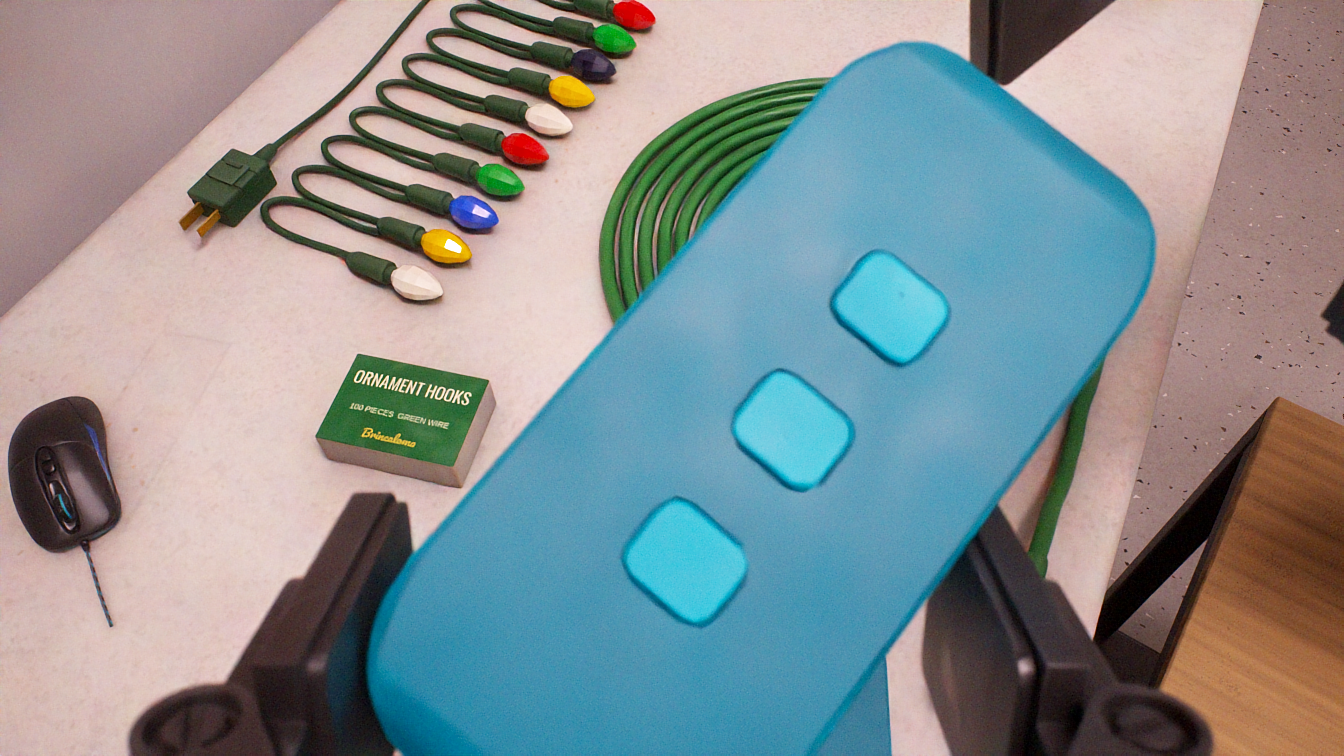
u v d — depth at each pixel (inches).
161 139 25.15
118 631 17.66
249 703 4.17
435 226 22.86
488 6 27.09
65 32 21.78
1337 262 59.59
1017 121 5.70
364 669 4.90
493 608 4.91
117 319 21.49
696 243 5.39
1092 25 26.57
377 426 18.91
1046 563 17.29
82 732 16.70
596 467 5.09
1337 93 67.75
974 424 5.28
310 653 4.39
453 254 21.70
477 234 22.72
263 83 25.65
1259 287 58.61
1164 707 4.23
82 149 23.21
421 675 4.82
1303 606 25.16
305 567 18.29
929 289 5.39
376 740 5.10
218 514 18.90
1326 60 69.62
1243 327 57.02
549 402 5.16
